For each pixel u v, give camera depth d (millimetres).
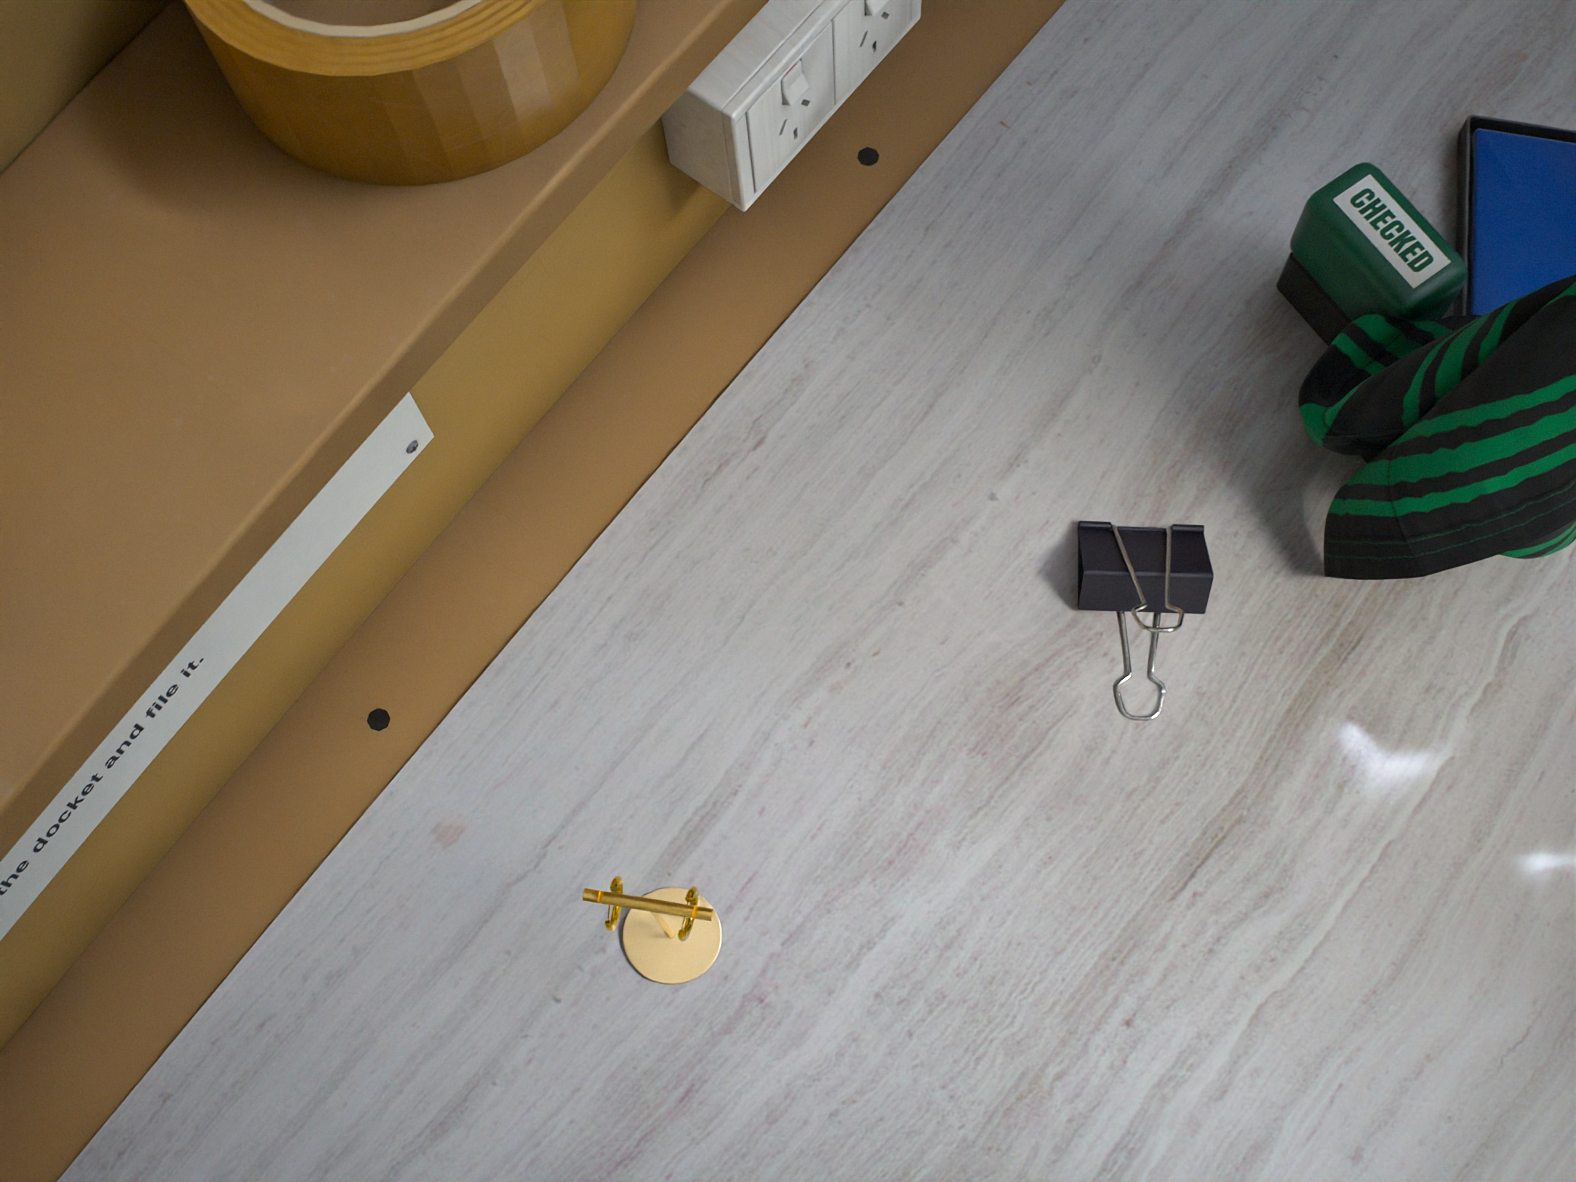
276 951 763
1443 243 742
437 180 434
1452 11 865
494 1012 753
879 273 837
